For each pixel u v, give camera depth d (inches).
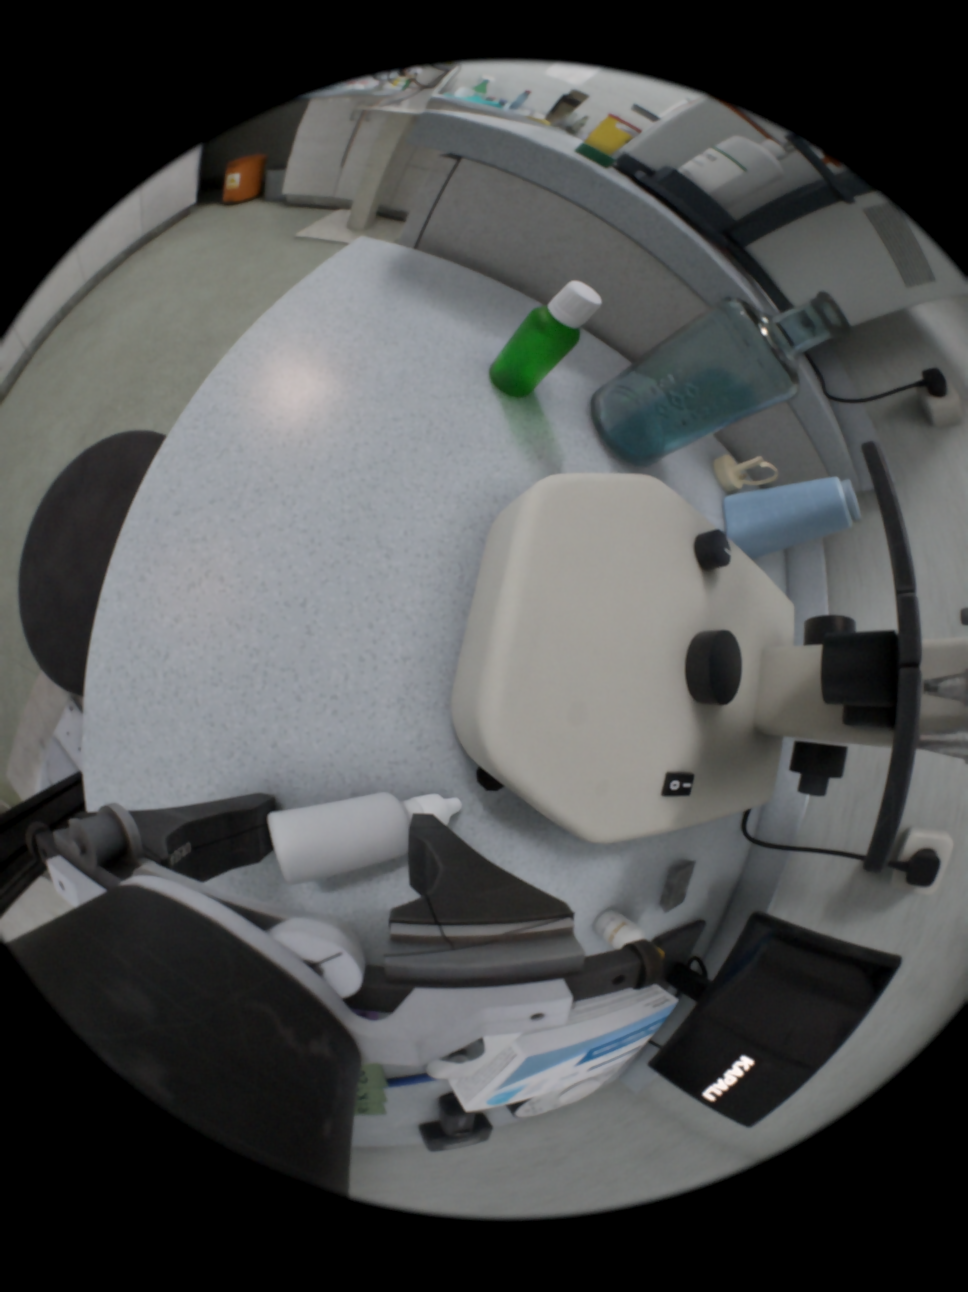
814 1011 3.40
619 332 9.29
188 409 4.01
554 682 5.24
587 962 2.02
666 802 6.51
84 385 12.52
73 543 6.53
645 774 6.17
